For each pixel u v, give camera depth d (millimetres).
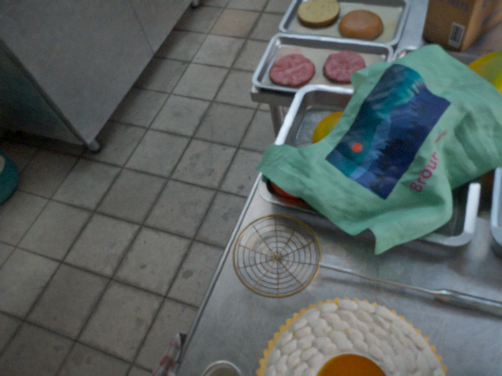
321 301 582
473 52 861
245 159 1879
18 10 1407
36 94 1609
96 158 2002
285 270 614
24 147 2108
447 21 823
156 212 1785
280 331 539
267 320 578
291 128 721
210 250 1650
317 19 956
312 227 646
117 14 1837
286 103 878
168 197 1820
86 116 1797
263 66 900
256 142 1925
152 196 1834
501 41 867
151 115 2114
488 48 861
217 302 602
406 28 929
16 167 1956
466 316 547
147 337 1496
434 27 859
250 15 2460
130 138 2045
